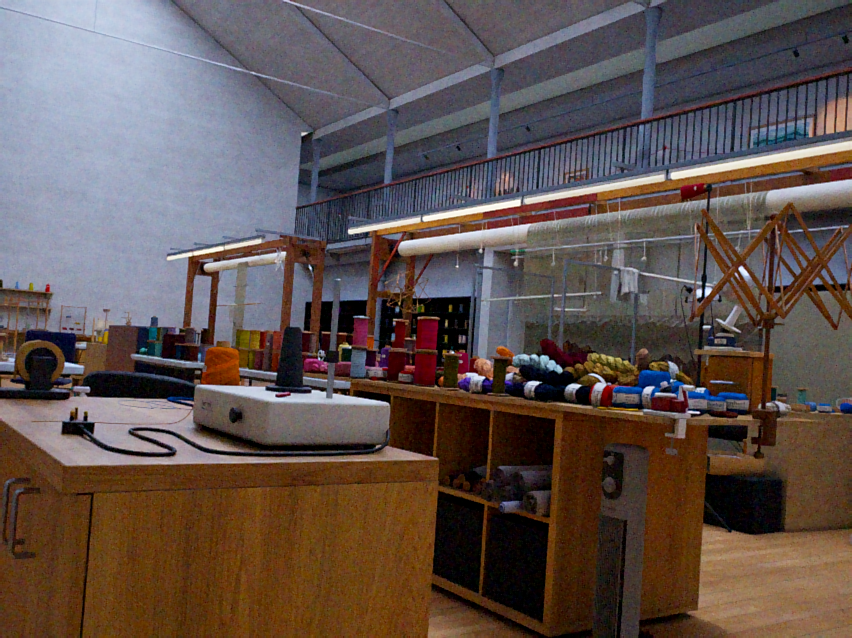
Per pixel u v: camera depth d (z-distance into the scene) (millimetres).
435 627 2861
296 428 1380
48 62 17640
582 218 8567
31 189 17480
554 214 8620
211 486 1185
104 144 18300
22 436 1347
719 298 5168
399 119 18882
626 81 15578
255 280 20328
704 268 5271
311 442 1397
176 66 19178
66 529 1123
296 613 1263
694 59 14311
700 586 3660
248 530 1218
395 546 1362
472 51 15376
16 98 17300
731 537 4824
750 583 3774
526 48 14441
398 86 17583
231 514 1203
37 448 1232
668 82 14852
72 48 17906
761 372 3032
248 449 1359
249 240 13496
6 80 17191
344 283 19963
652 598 3050
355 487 1319
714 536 4819
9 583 1458
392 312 17917
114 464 1111
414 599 1385
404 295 11800
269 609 1238
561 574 2790
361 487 1325
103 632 1104
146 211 18829
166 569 1150
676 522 3121
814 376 7147
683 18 12473
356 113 19396
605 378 3020
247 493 1216
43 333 7764
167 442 1378
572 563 2818
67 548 1109
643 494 2642
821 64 13904
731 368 3053
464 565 3175
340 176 25529
